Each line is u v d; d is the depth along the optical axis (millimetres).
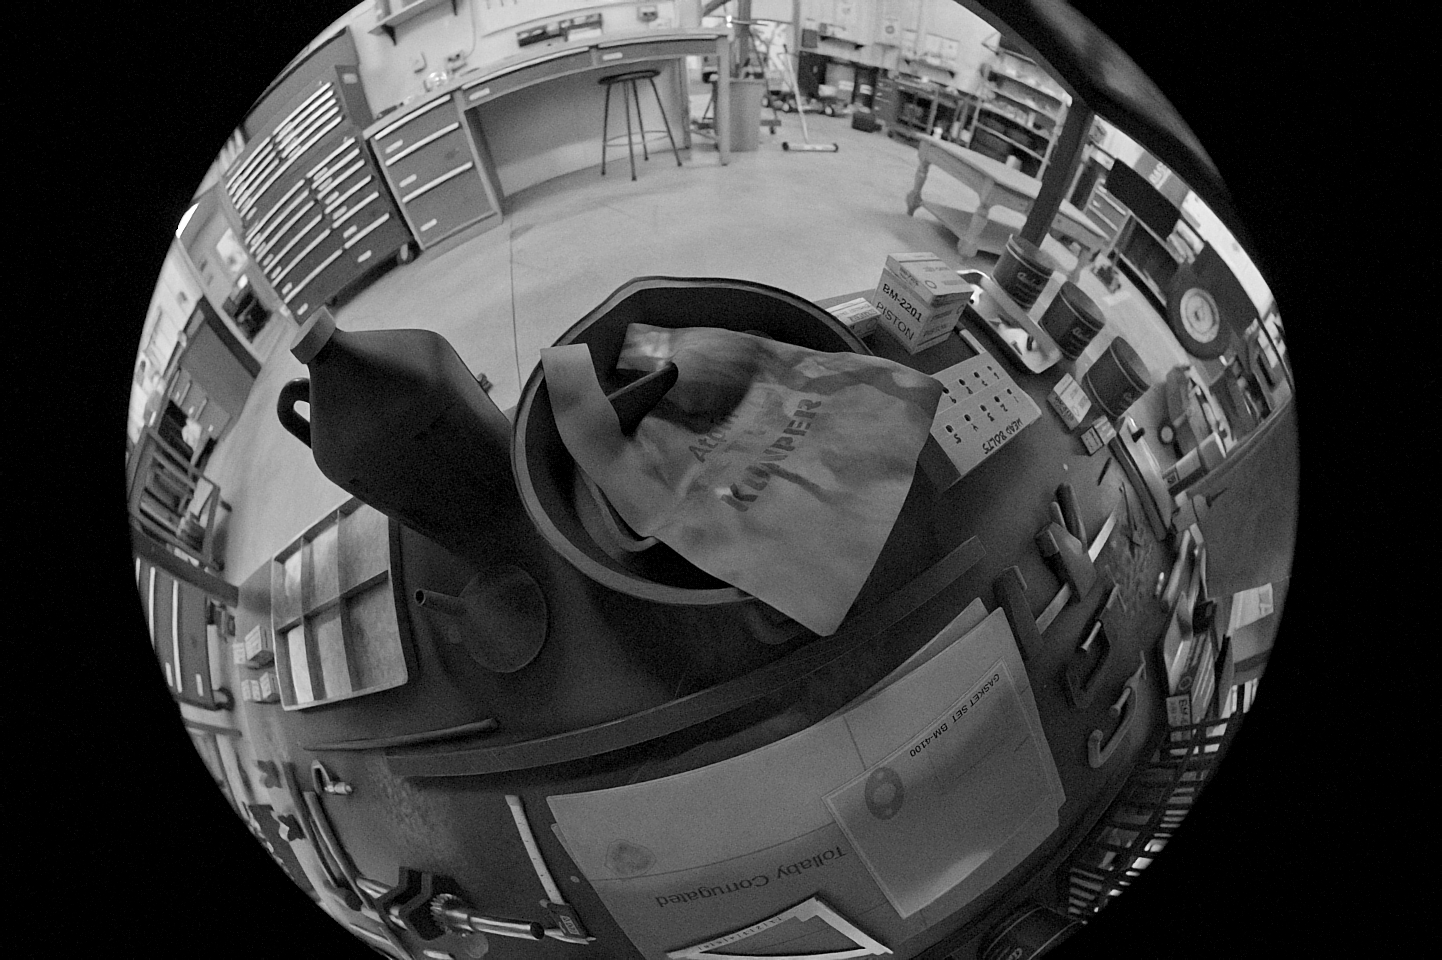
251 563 577
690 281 421
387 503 272
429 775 212
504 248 1260
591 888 183
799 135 2179
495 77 698
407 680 260
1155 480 337
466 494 331
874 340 495
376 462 229
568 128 1467
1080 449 404
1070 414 413
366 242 1067
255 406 1042
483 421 308
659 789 240
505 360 903
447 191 1070
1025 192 739
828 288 1006
